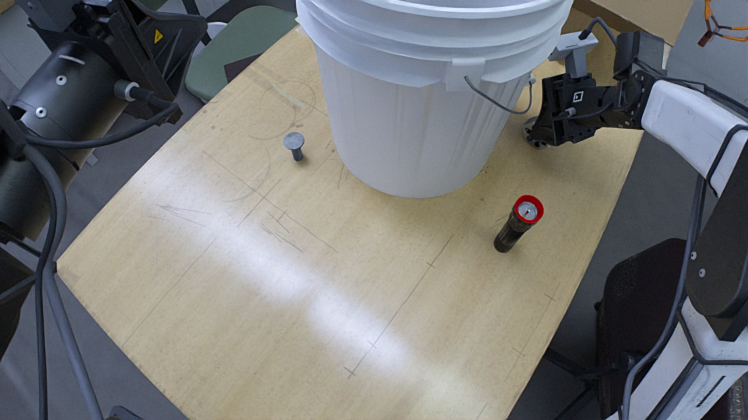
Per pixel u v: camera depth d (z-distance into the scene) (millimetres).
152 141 1720
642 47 434
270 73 750
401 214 626
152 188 648
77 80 192
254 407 509
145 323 553
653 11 574
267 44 1241
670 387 265
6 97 1889
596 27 820
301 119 703
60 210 177
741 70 1407
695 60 1532
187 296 572
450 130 471
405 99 424
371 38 362
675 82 385
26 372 1281
